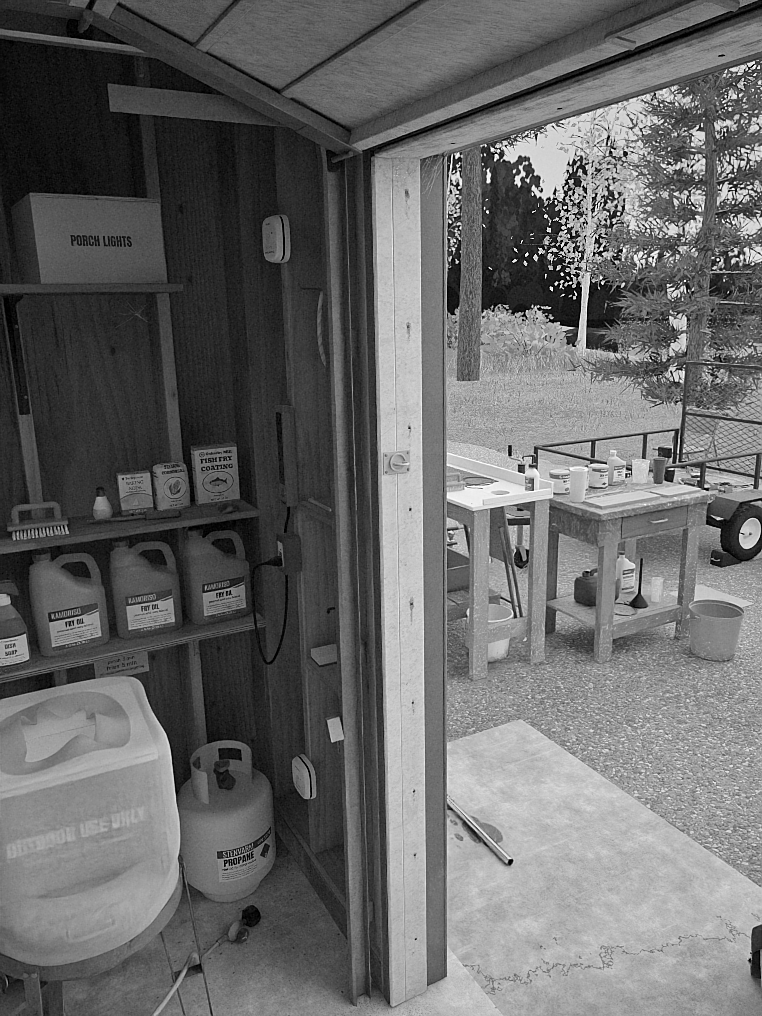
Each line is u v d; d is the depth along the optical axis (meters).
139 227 1.854
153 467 2.369
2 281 2.119
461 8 1.042
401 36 1.157
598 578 4.051
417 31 1.131
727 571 5.490
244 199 2.333
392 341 1.724
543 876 2.636
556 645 4.378
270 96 1.471
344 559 1.879
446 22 1.085
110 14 1.314
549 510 4.255
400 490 1.819
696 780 3.139
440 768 2.075
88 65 2.229
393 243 1.680
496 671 4.087
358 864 2.098
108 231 1.822
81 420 2.419
